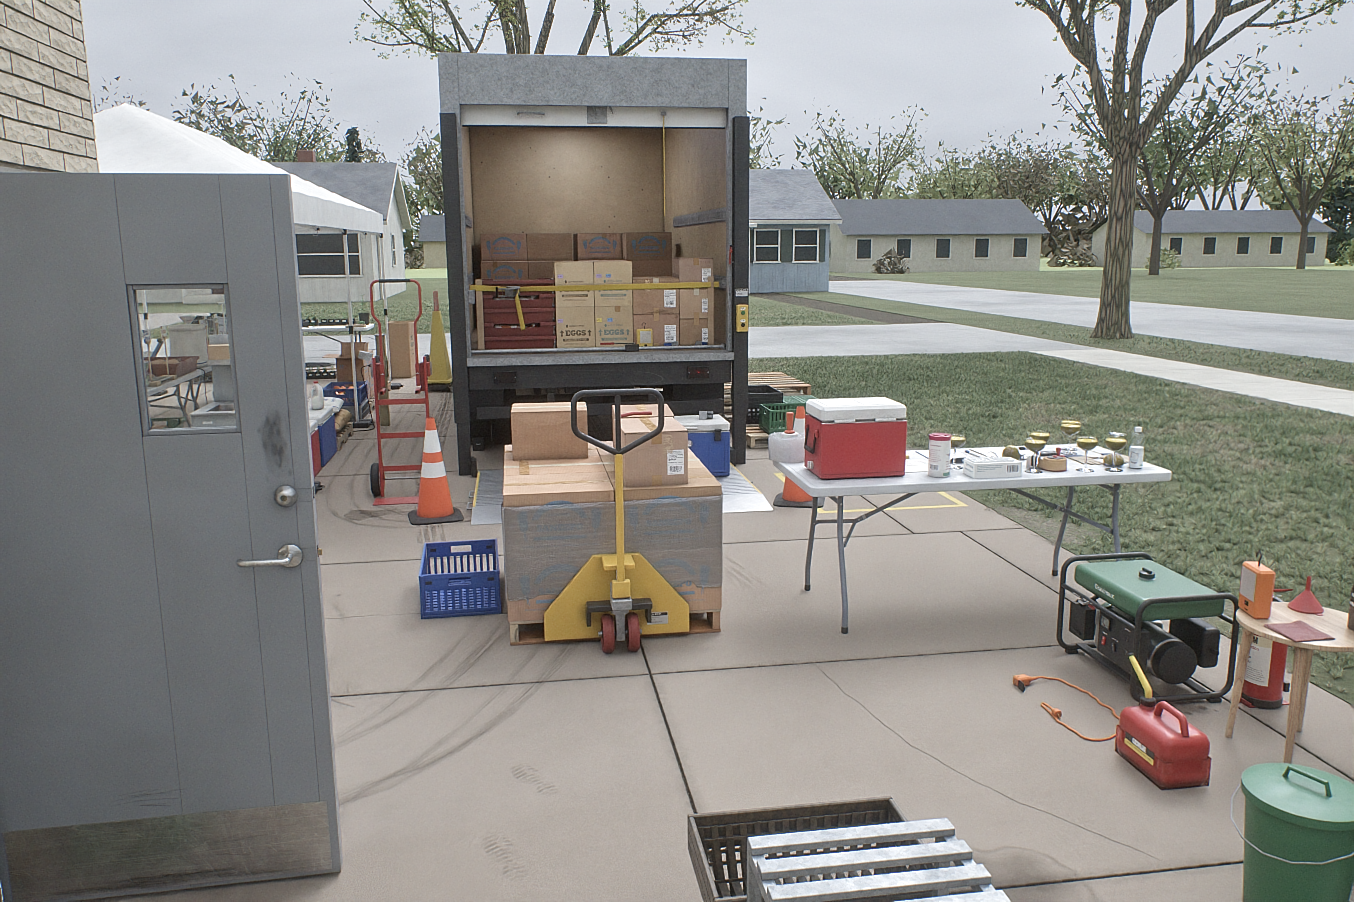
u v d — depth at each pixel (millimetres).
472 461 8333
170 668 2850
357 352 11927
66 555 2746
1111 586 4281
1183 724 3491
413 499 7620
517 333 8807
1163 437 9720
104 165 7681
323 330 14535
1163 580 4310
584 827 3304
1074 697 4223
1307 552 6082
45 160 3345
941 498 7552
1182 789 3505
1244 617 3716
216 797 2942
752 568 5946
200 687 2875
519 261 11250
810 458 5023
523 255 11562
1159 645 4186
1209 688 4304
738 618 5148
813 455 4969
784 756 3753
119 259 2635
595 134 12278
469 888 2993
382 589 5629
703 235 10060
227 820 2959
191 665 2859
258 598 2858
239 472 2786
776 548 6335
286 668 2909
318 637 2909
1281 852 2737
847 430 4835
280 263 2706
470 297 8291
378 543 6509
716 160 9296
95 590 2776
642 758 3746
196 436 2749
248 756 2936
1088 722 4001
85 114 3675
